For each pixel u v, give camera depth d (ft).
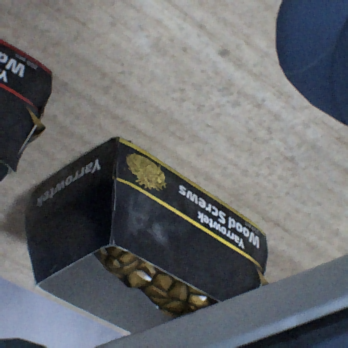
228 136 1.289
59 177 1.351
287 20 0.248
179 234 1.297
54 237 1.296
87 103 1.241
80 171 1.309
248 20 1.107
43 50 1.160
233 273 1.359
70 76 1.198
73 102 1.240
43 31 1.132
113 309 1.424
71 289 1.372
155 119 1.264
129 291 1.494
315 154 1.315
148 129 1.282
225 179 1.370
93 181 1.269
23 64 1.144
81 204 1.271
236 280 1.359
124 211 1.233
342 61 0.226
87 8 1.099
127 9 1.099
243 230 1.417
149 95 1.224
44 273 1.289
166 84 1.206
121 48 1.154
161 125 1.274
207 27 1.120
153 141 1.303
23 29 1.130
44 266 1.294
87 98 1.233
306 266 1.566
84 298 1.382
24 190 1.409
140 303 1.497
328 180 1.364
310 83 0.244
